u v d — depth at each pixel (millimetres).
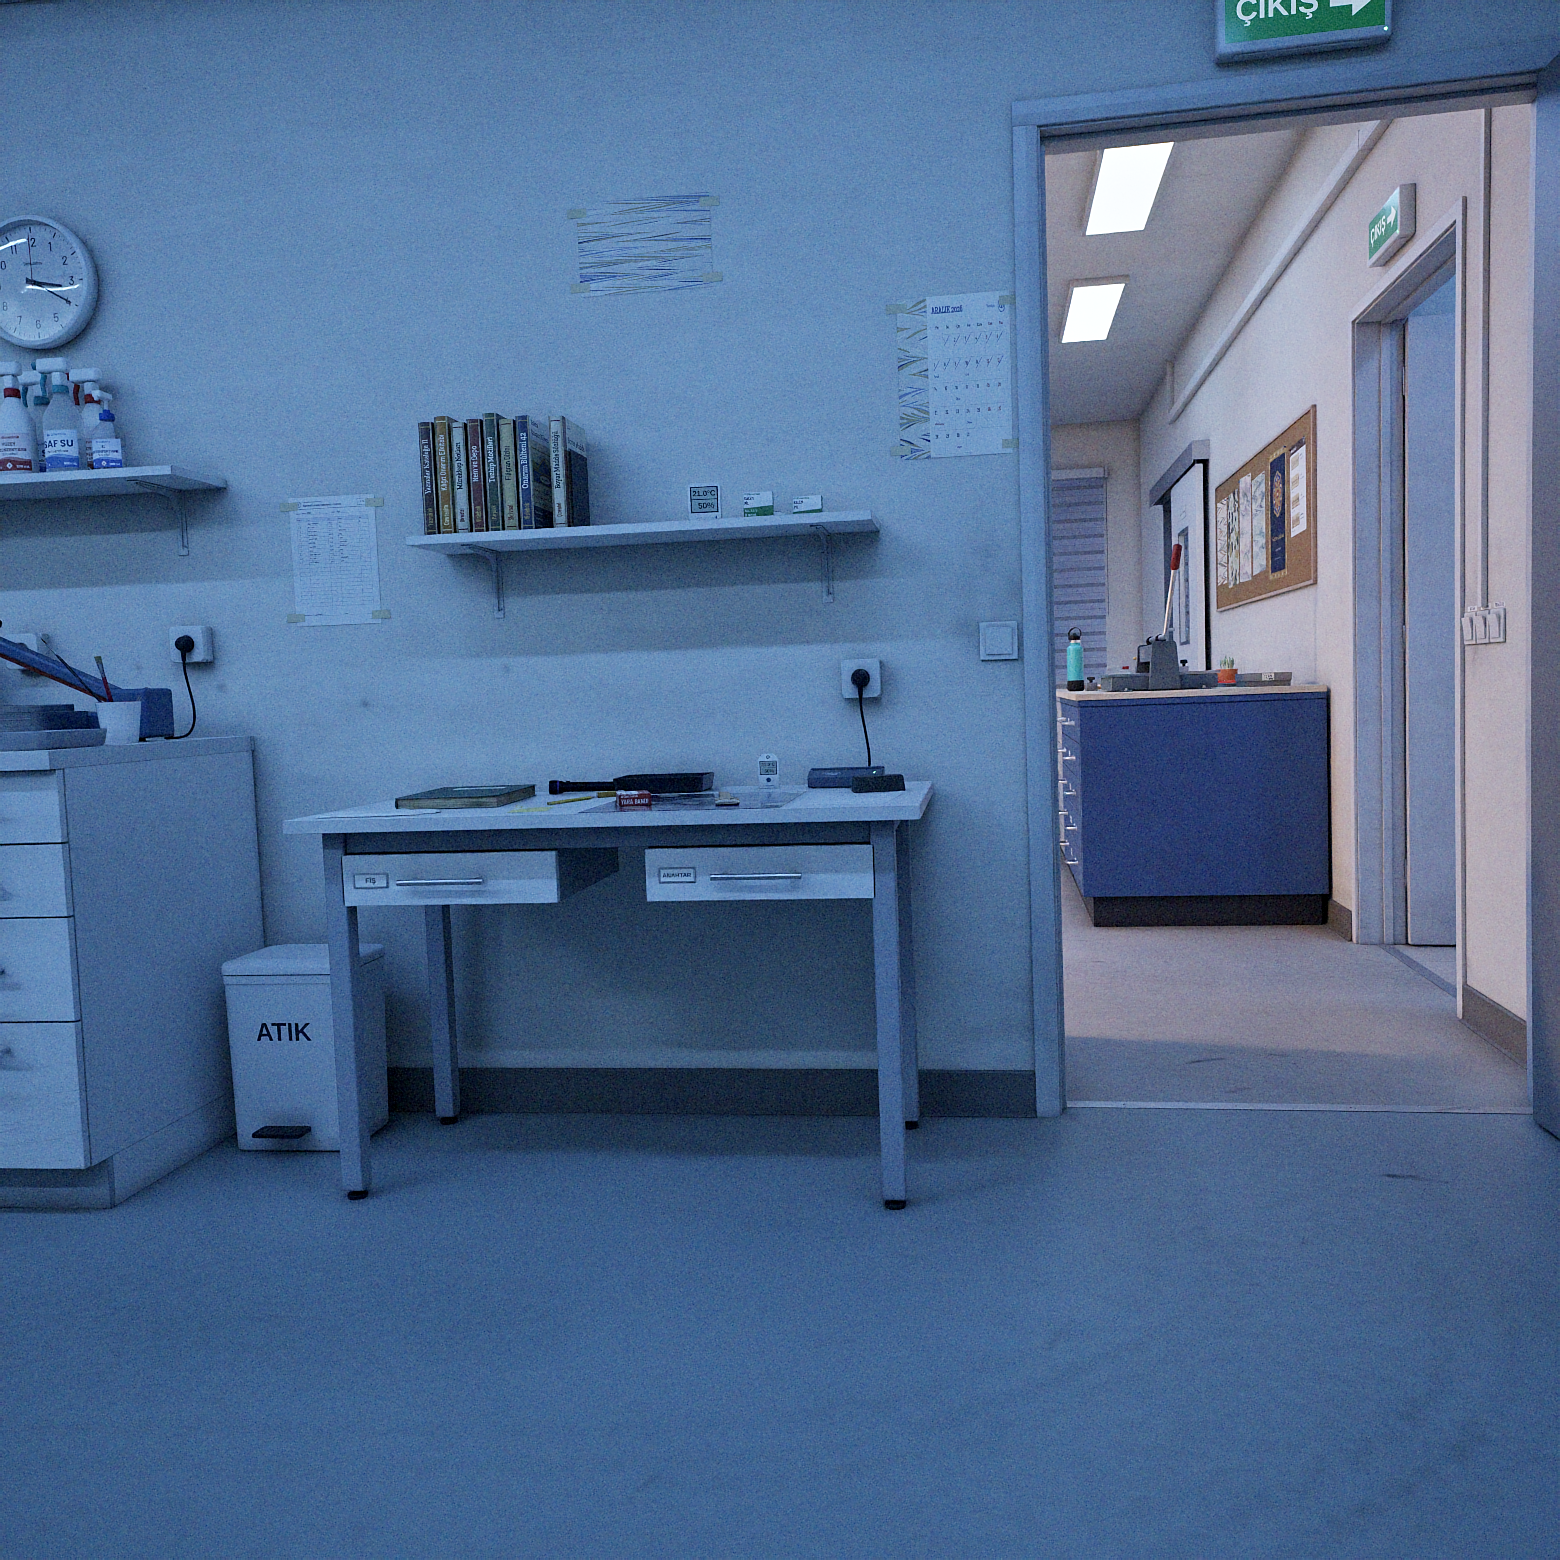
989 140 2907
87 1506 1697
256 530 3220
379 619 3189
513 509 2918
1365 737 4723
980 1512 1605
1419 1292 2126
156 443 3241
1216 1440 1738
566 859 2640
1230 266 6888
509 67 3050
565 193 3052
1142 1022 3813
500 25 3046
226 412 3209
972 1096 3049
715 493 2899
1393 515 4658
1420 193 3941
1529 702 2946
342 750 3228
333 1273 2345
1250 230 6370
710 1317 2121
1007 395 2938
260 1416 1887
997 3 2885
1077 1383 1886
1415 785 4667
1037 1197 2559
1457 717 3687
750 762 3082
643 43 3002
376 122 3105
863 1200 2575
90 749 2672
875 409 2983
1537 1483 1632
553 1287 2251
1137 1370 1915
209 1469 1764
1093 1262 2269
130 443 3251
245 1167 2903
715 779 3097
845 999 3089
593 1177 2753
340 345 3156
